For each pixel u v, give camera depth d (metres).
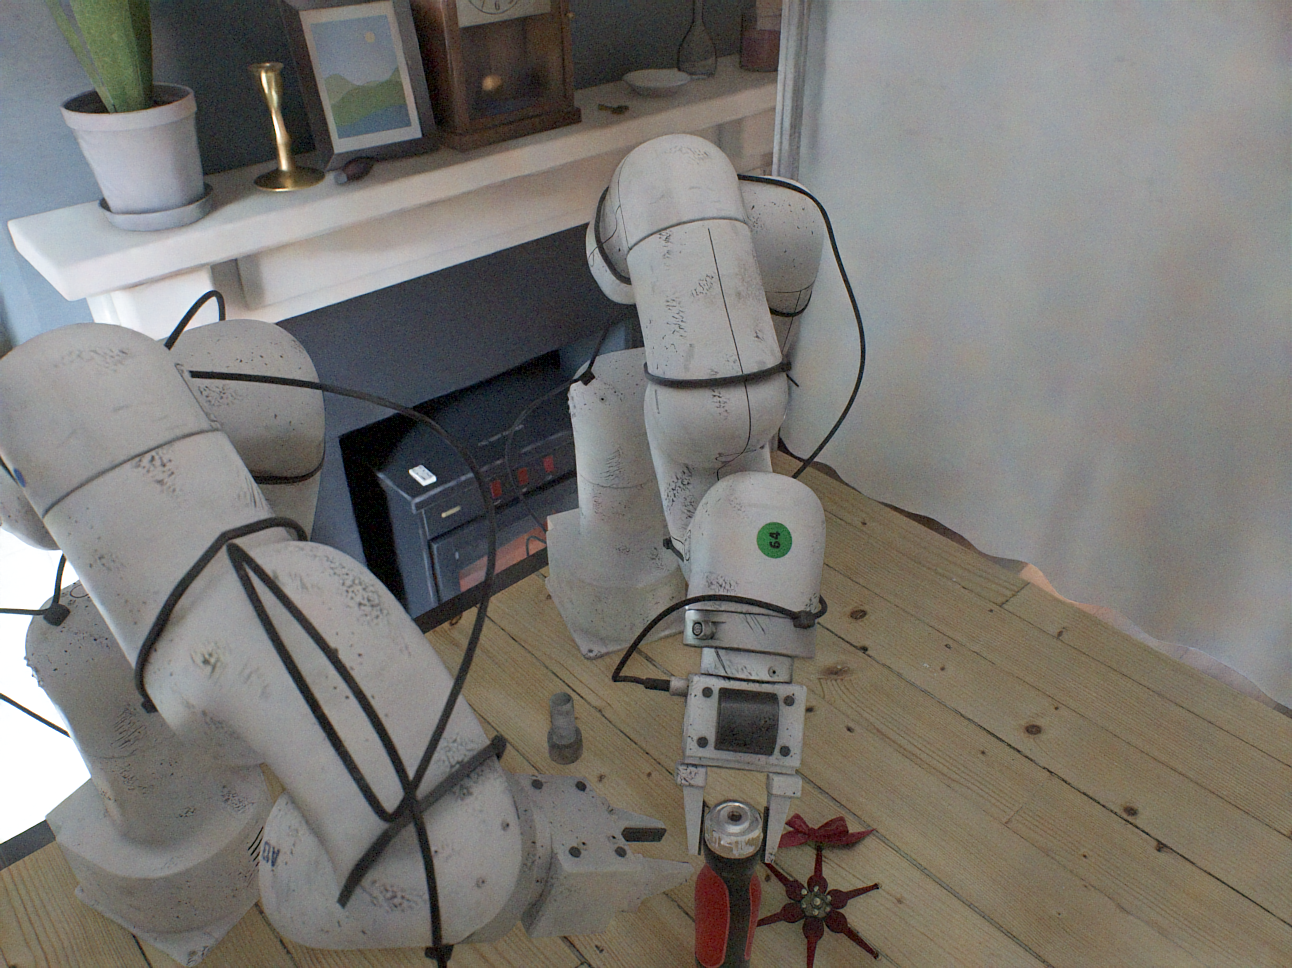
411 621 0.410
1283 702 0.913
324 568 0.389
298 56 1.274
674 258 0.593
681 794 0.842
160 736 0.668
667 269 0.594
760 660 0.570
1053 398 0.972
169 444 0.406
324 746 0.365
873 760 0.869
